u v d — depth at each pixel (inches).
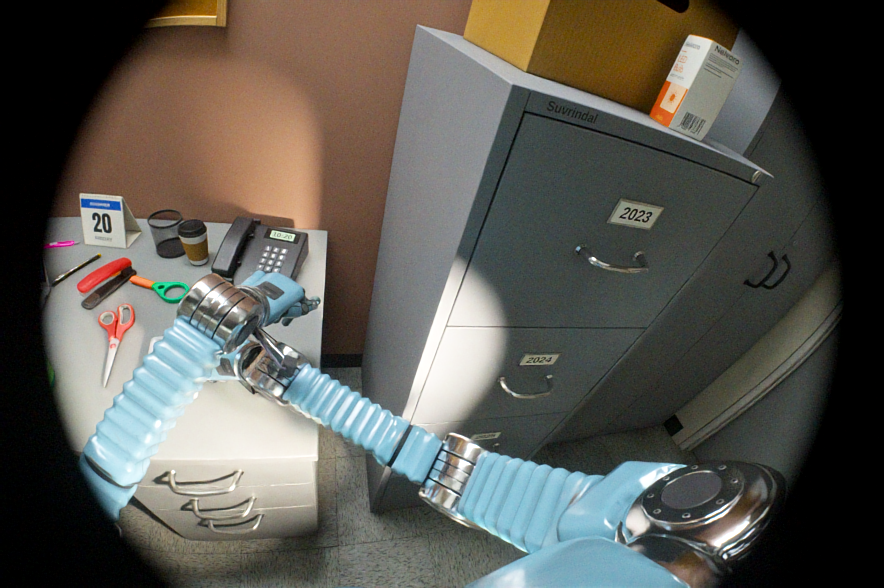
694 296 37.17
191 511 29.20
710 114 15.77
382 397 37.88
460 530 46.81
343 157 36.88
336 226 42.47
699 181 17.25
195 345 13.00
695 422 62.92
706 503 5.80
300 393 17.53
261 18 26.56
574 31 15.84
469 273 18.54
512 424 33.62
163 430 12.17
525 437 36.83
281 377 17.68
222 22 25.32
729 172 17.19
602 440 63.57
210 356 13.20
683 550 4.97
